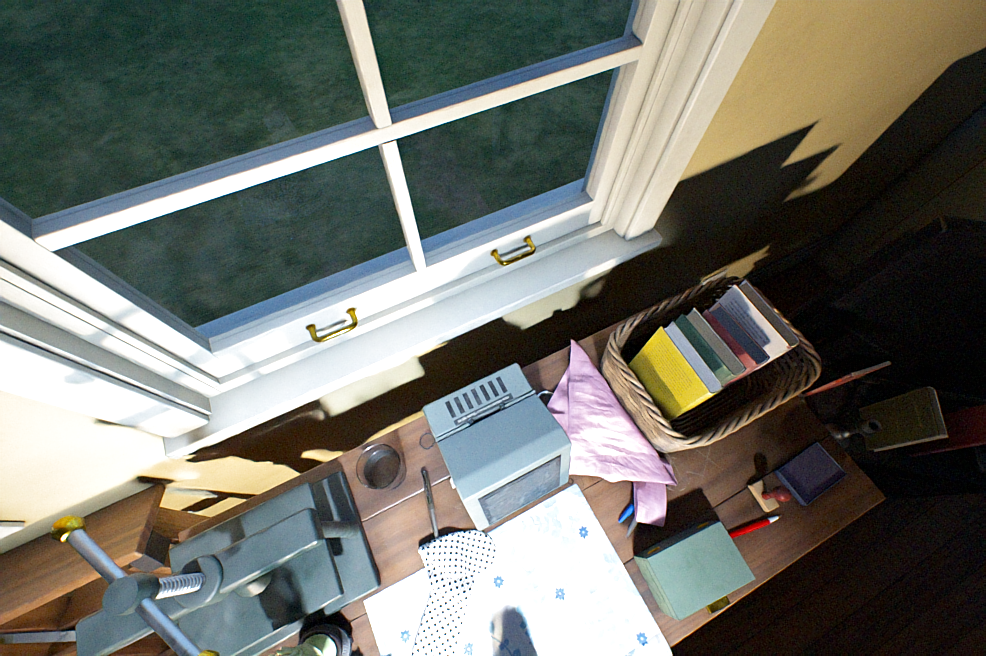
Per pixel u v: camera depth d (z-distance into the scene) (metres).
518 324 0.978
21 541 0.741
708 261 1.269
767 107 0.692
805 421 0.787
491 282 0.795
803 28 0.566
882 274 0.811
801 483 0.726
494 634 0.636
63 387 0.466
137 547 0.681
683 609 0.595
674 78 0.572
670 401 0.691
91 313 0.457
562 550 0.688
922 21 0.693
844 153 1.039
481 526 0.658
